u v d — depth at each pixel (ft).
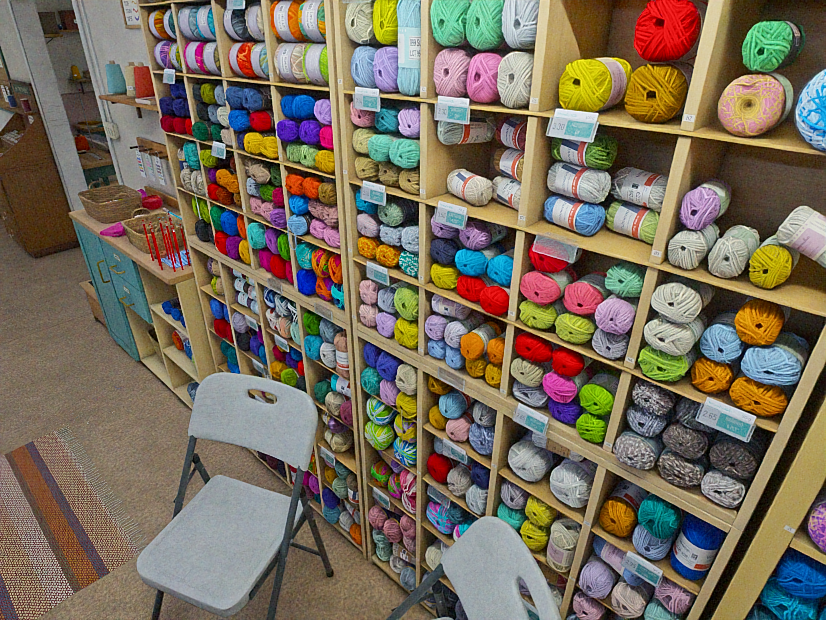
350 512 6.439
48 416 8.834
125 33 8.574
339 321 4.880
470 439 4.284
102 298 10.052
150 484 7.538
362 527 6.204
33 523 6.876
